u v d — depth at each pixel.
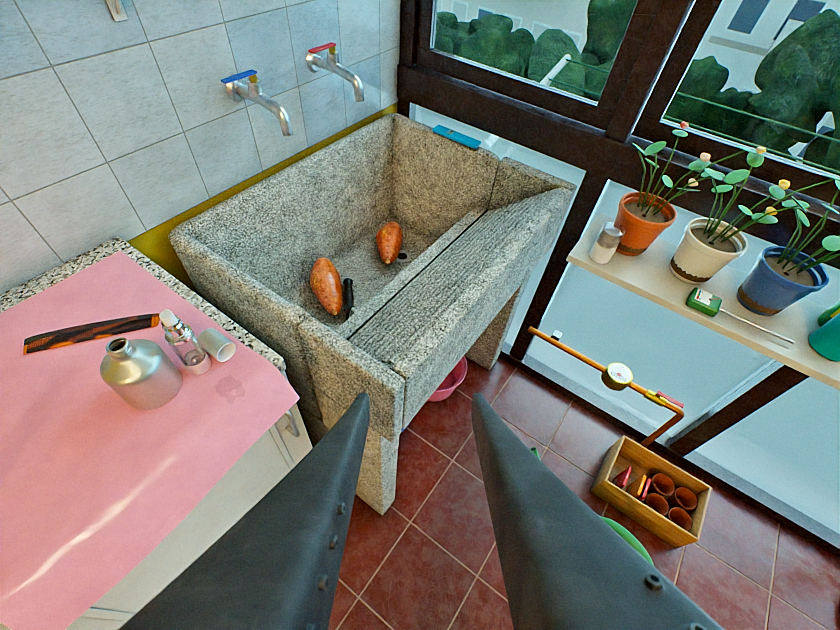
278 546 0.076
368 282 1.287
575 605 0.064
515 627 0.081
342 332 0.909
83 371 0.598
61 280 0.705
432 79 1.147
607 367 1.356
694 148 0.930
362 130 1.161
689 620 0.061
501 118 1.098
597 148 1.000
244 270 1.044
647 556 1.039
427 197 1.350
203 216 0.882
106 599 0.584
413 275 1.036
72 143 0.656
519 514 0.085
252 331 0.895
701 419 1.358
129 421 0.555
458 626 1.158
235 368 0.613
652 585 0.066
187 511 0.545
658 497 1.355
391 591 1.200
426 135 1.200
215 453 0.564
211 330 0.618
